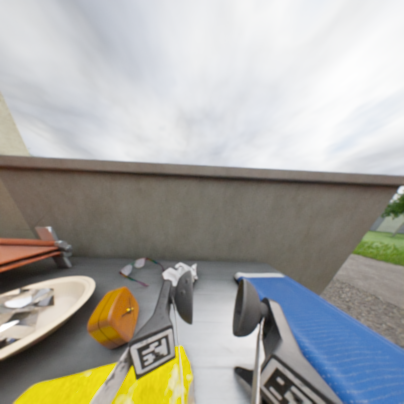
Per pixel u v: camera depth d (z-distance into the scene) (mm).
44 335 198
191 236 569
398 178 450
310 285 720
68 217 523
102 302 200
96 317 172
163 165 425
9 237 562
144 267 490
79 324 237
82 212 514
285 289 352
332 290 2014
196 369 176
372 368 172
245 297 56
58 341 205
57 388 141
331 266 657
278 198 496
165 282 73
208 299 321
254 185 473
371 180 452
